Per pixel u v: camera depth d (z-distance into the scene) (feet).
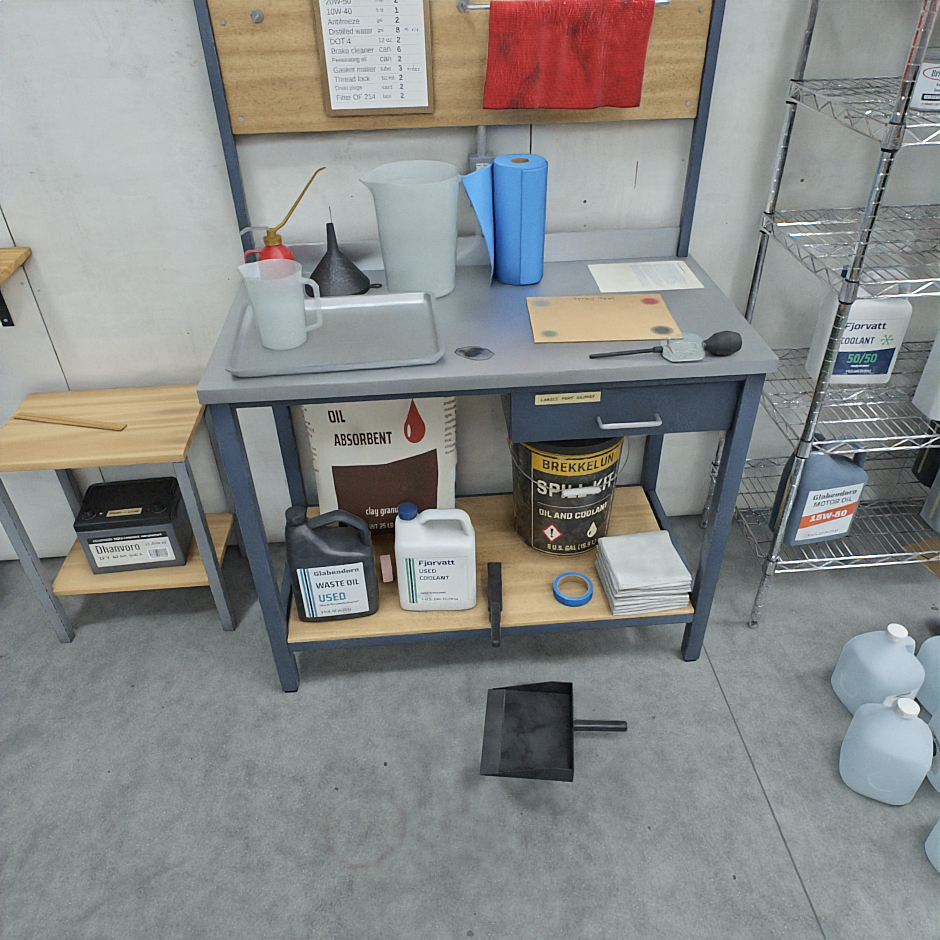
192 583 6.690
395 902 5.054
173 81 5.363
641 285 5.798
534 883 5.138
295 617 6.224
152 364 6.614
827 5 5.420
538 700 6.308
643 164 5.962
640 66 5.214
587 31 5.072
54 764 5.917
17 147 5.528
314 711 6.270
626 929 4.899
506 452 7.471
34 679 6.579
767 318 6.843
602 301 5.546
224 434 4.872
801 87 5.384
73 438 6.019
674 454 7.655
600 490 6.358
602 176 5.991
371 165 5.801
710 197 6.159
